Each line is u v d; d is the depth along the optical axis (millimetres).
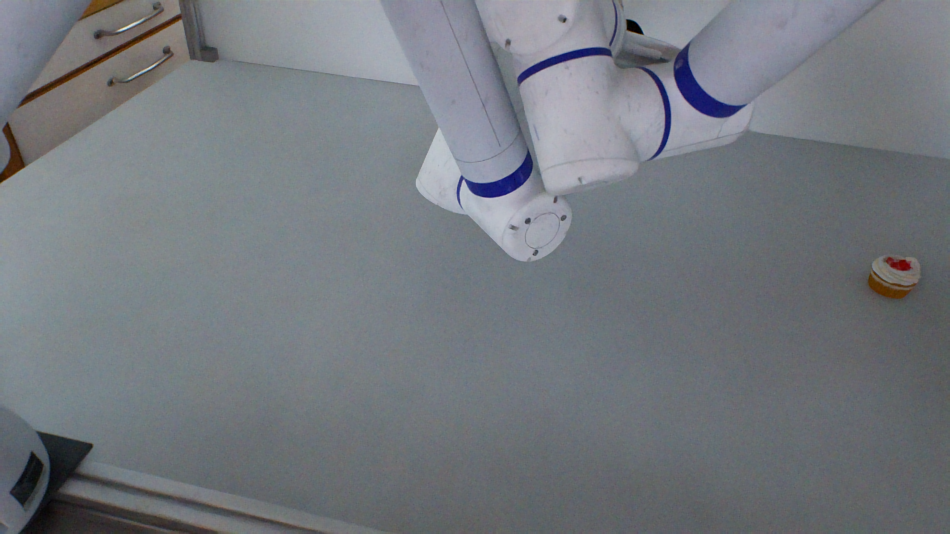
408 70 1593
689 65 685
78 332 917
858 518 748
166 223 1124
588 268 1081
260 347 911
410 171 1294
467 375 888
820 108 1441
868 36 1343
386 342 929
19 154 1551
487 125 759
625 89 698
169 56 1943
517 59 713
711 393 883
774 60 617
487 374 891
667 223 1195
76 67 1669
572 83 680
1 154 673
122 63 1819
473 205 892
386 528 712
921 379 921
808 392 893
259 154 1318
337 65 1625
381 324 957
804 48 598
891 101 1402
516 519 728
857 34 1345
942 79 1358
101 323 932
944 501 771
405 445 796
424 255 1088
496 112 756
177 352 896
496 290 1028
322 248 1090
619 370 908
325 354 906
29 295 970
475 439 808
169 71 2014
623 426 834
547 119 694
